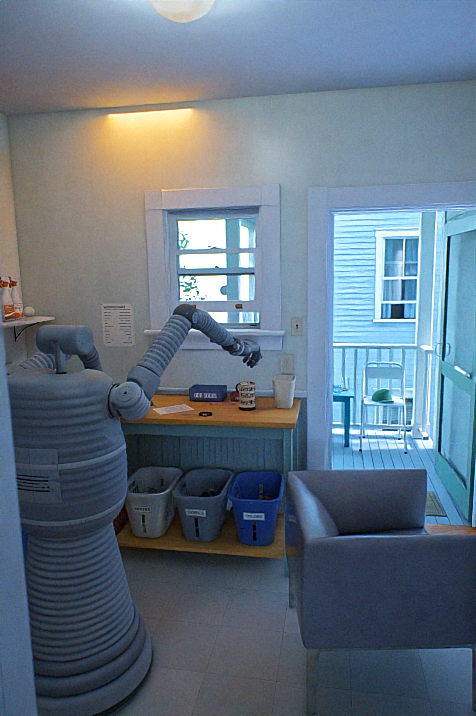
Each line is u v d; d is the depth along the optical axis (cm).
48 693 195.1
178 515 340.4
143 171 326.0
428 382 515.8
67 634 198.1
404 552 188.9
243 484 331.8
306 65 262.3
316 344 322.4
